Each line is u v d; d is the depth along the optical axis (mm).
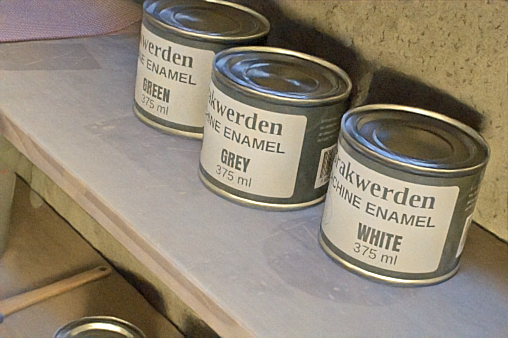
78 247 1169
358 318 580
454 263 639
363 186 599
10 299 1036
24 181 1293
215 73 658
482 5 687
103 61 860
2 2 925
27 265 1114
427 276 623
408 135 636
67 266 1129
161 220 635
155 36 727
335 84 685
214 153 673
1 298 1050
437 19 719
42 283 1089
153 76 740
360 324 575
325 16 807
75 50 869
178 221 639
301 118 647
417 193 590
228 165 667
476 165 600
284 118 643
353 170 602
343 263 626
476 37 696
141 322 1062
